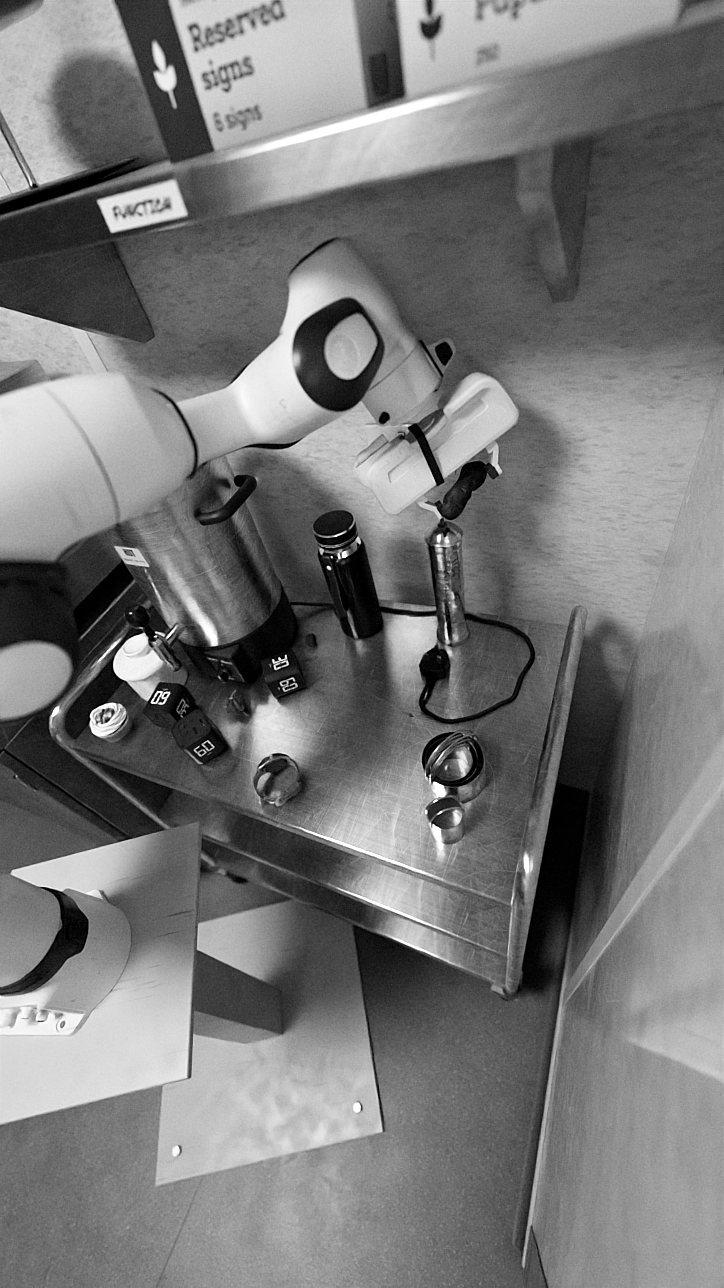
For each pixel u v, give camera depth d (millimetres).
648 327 587
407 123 330
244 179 389
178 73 411
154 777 857
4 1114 639
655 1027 364
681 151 477
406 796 741
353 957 1355
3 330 967
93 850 858
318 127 354
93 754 917
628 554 816
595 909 841
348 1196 1075
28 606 352
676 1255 253
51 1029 683
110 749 916
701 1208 235
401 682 880
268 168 377
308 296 491
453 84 347
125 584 1146
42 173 719
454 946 1161
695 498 614
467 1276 973
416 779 756
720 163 474
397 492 653
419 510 910
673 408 638
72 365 967
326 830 732
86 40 586
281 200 390
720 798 316
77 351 937
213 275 734
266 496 1032
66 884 827
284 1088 1205
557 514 811
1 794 1556
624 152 492
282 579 1223
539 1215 825
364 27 362
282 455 936
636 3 295
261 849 1071
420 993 1283
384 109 332
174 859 817
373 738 817
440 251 608
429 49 339
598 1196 442
